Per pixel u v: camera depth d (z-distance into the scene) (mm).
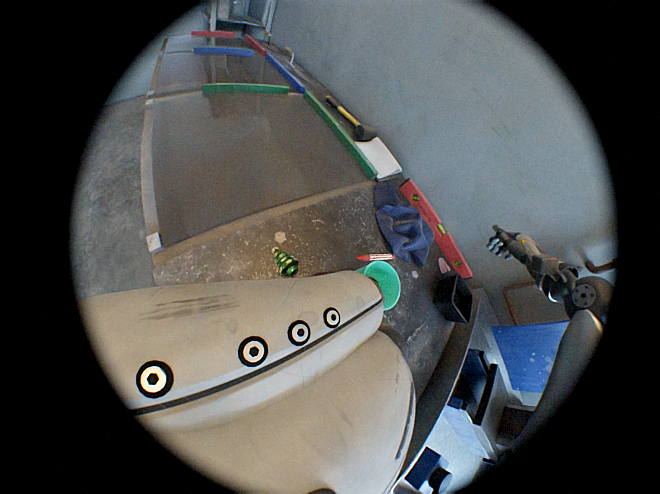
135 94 697
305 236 294
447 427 279
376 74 472
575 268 112
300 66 681
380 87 491
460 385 363
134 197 617
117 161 573
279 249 250
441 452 234
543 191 274
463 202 473
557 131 190
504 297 455
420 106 433
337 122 494
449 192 497
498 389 265
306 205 335
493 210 406
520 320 417
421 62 350
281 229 277
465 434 241
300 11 480
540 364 281
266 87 416
